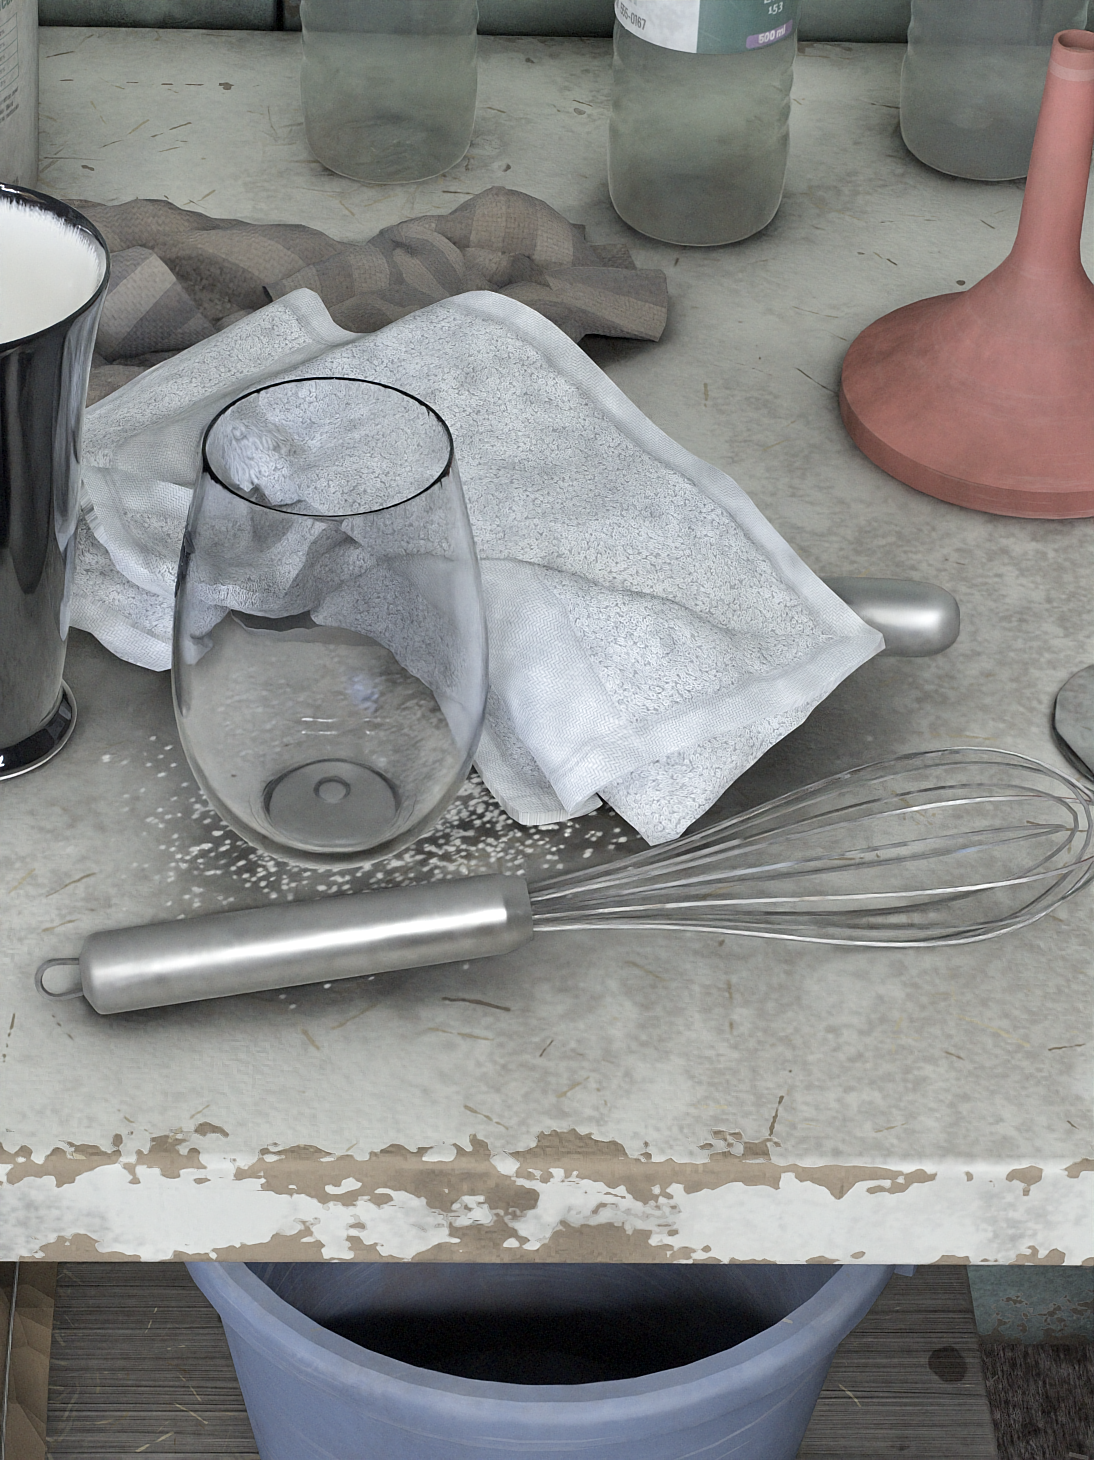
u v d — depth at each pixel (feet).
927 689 3.027
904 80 3.991
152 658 2.963
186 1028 2.636
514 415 2.944
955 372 3.301
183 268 3.468
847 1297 3.659
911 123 3.904
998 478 3.240
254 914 2.634
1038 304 3.265
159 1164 2.523
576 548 2.850
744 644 2.818
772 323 3.531
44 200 2.727
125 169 3.748
